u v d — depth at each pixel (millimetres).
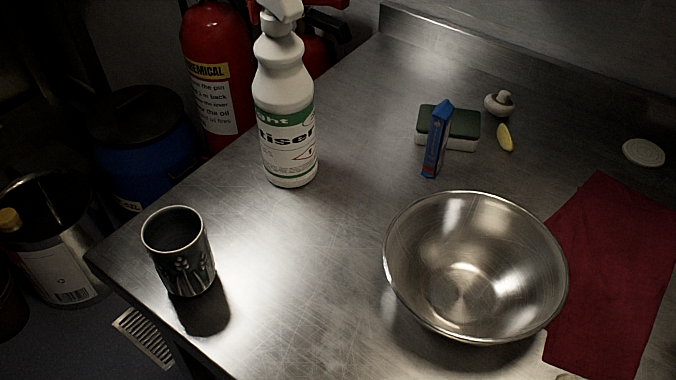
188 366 862
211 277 610
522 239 615
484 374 551
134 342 1539
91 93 2184
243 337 580
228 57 1191
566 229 684
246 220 695
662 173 757
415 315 511
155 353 1528
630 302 602
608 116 839
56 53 2161
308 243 669
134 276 634
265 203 715
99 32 1807
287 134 658
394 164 768
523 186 738
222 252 659
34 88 2104
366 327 588
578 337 578
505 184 741
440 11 936
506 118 841
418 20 950
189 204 714
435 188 735
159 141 1486
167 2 1444
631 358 551
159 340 1544
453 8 916
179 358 844
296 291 620
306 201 718
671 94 781
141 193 1562
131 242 669
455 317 596
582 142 802
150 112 1523
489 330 576
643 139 798
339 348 571
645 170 761
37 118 1993
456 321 593
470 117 792
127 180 1522
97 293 1605
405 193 728
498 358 564
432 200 625
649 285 611
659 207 710
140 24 1605
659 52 756
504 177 750
